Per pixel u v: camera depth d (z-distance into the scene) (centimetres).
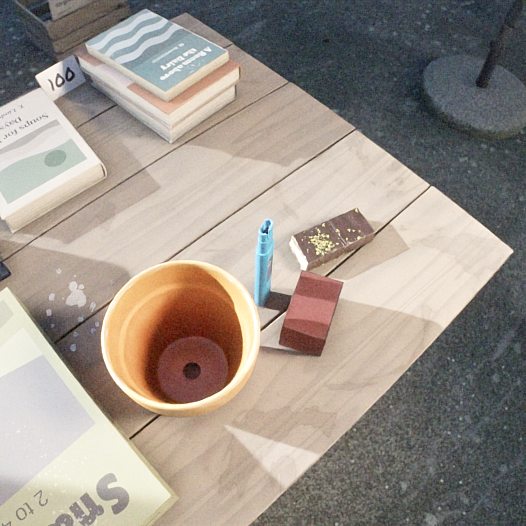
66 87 75.1
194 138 69.8
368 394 50.9
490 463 115.2
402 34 207.6
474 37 208.8
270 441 48.4
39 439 42.2
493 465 114.9
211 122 71.6
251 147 68.9
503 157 169.0
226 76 67.9
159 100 64.2
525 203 158.1
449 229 61.9
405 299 56.7
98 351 53.2
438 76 180.0
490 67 167.8
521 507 109.6
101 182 65.6
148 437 48.4
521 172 165.5
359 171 66.8
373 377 51.8
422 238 61.1
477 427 120.0
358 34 206.4
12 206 59.2
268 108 73.2
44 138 65.3
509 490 111.7
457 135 174.2
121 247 60.1
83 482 40.4
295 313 50.1
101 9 186.4
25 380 45.0
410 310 55.9
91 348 53.3
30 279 57.7
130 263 58.9
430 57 199.1
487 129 168.8
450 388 125.5
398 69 193.8
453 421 120.9
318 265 58.5
